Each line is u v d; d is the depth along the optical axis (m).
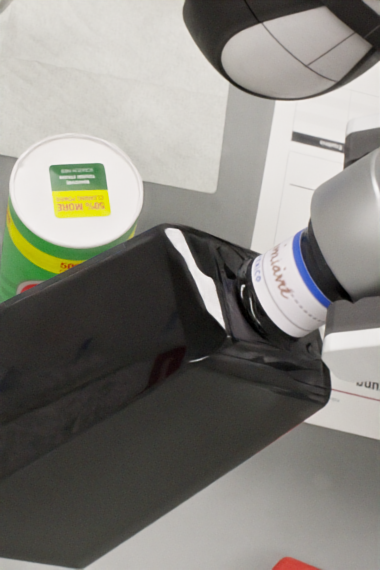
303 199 0.951
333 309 0.372
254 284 0.394
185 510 0.843
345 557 0.834
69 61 0.991
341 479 0.858
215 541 0.835
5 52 0.991
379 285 0.367
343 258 0.368
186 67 0.997
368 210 0.362
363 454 0.867
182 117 0.976
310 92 0.735
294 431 0.871
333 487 0.855
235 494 0.849
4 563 0.821
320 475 0.858
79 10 1.015
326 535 0.840
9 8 1.011
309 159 0.967
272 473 0.857
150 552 0.829
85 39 1.002
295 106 0.987
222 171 0.958
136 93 0.982
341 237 0.367
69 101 0.976
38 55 0.992
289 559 0.790
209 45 0.726
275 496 0.850
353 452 0.867
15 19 1.007
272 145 0.970
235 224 0.939
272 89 0.734
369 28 0.683
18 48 0.994
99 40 1.003
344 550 0.836
